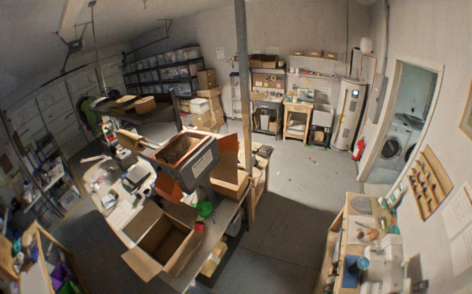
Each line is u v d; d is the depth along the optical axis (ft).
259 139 11.742
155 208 2.867
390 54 4.312
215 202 3.875
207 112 12.299
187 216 2.767
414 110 6.976
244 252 5.145
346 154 9.513
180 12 9.197
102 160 5.595
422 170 2.232
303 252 4.873
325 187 7.478
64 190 5.793
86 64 10.377
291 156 9.860
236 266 4.664
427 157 2.163
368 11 5.645
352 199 3.882
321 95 10.209
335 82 9.283
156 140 12.549
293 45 9.237
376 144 6.003
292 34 8.842
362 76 8.148
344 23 6.918
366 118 7.339
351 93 7.675
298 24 8.290
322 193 7.186
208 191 3.641
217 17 10.054
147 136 13.284
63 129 9.571
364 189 6.877
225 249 4.548
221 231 3.201
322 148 10.305
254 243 5.450
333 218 5.902
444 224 1.027
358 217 3.361
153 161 2.380
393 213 3.002
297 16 8.000
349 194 4.083
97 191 3.996
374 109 5.933
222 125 13.985
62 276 1.874
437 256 0.819
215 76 12.131
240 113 14.018
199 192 4.200
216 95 12.595
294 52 8.872
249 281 4.142
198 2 7.725
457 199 0.883
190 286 2.369
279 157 9.866
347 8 6.197
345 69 8.506
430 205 1.614
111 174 4.785
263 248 5.237
